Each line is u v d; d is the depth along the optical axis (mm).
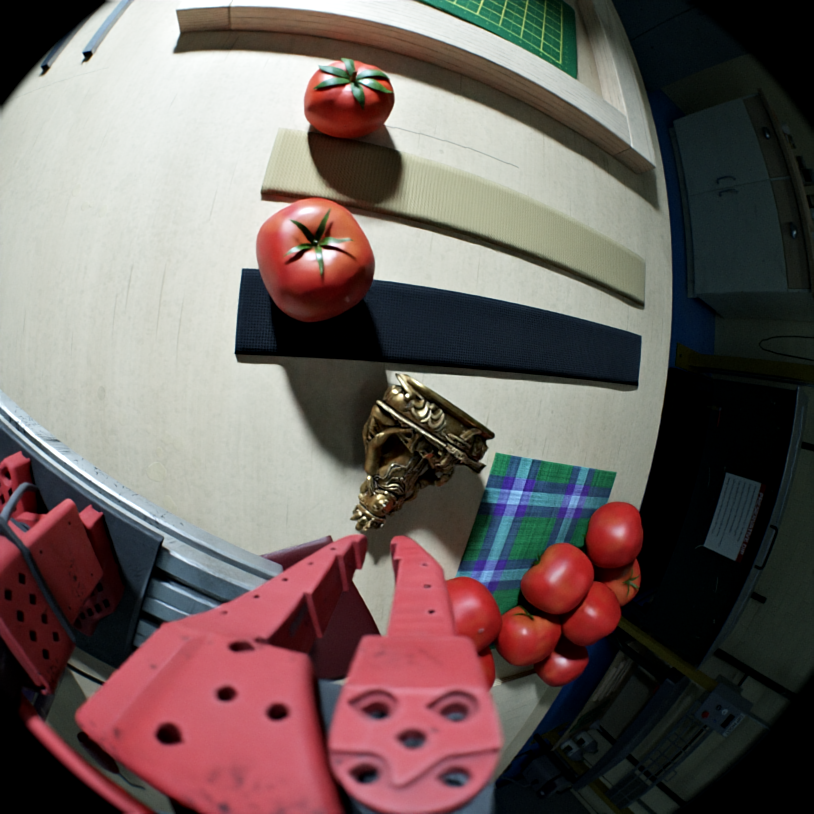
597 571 291
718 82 1012
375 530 233
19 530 84
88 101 115
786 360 1245
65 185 129
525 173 231
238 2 113
